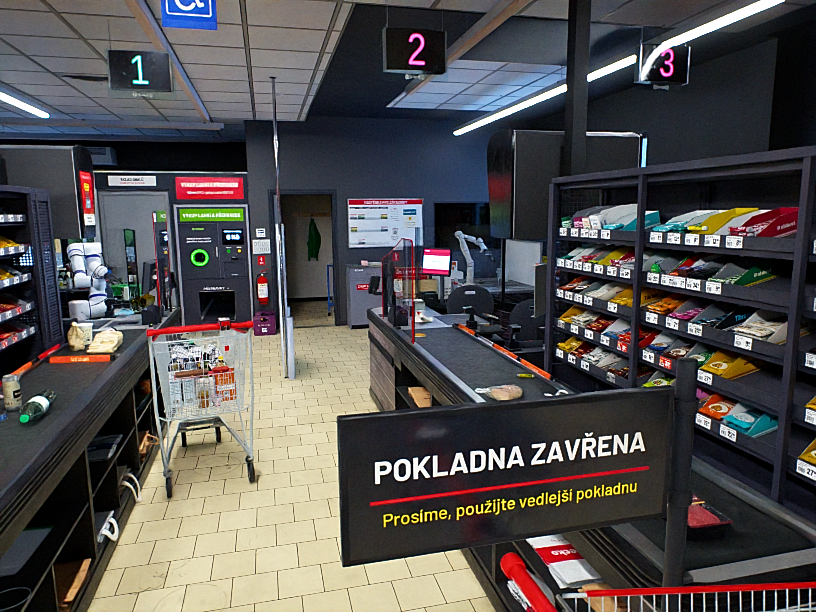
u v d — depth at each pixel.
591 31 4.552
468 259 7.934
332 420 4.860
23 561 2.203
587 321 2.980
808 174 1.658
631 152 3.789
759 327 1.945
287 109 7.398
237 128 8.998
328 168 8.551
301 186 8.496
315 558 2.918
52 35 4.277
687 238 2.183
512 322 4.540
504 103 7.555
